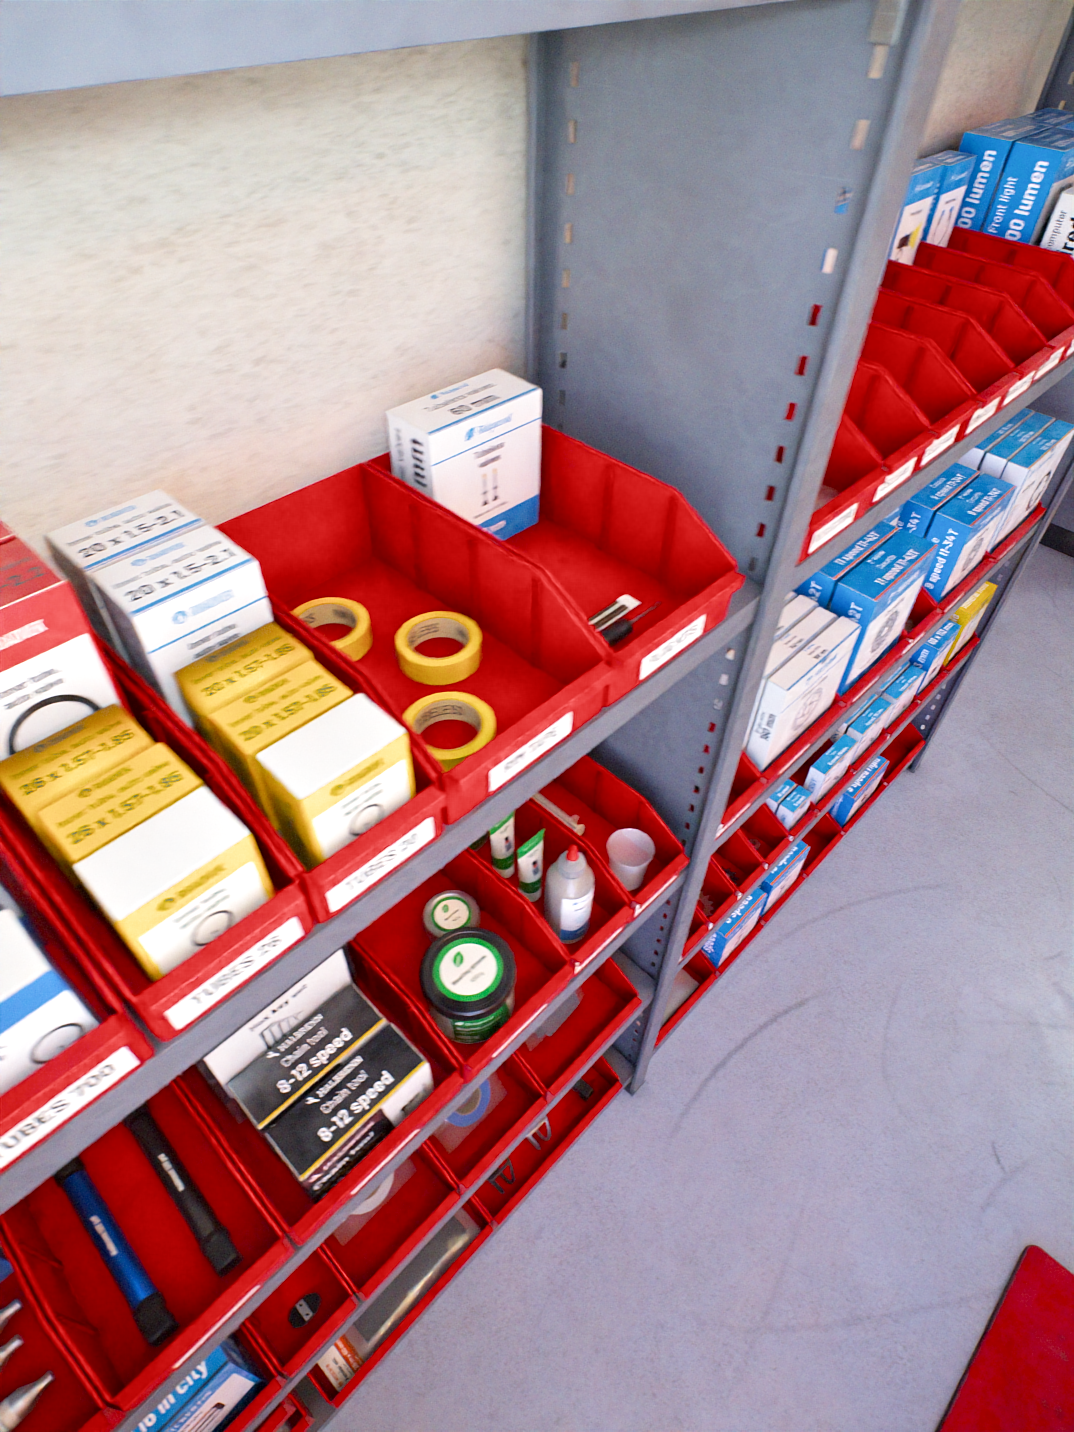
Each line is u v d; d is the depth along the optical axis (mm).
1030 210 1198
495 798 609
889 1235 1537
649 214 682
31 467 586
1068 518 2988
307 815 478
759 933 1881
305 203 629
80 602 591
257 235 616
